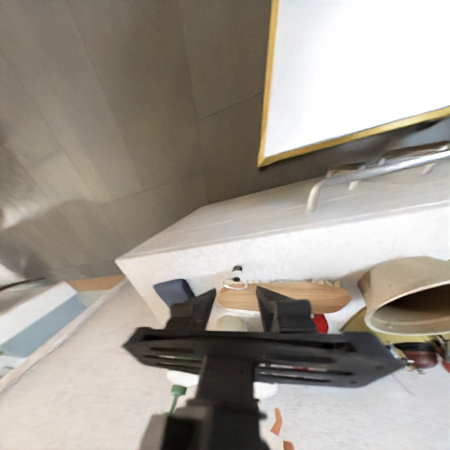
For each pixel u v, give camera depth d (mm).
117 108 575
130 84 527
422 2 142
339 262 193
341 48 165
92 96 564
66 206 922
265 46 432
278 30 164
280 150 232
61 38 482
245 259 215
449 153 158
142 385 471
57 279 1564
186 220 455
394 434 279
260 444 64
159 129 597
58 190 856
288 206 286
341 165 305
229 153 613
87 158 715
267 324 139
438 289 173
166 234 349
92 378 535
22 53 518
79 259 1267
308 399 349
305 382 101
